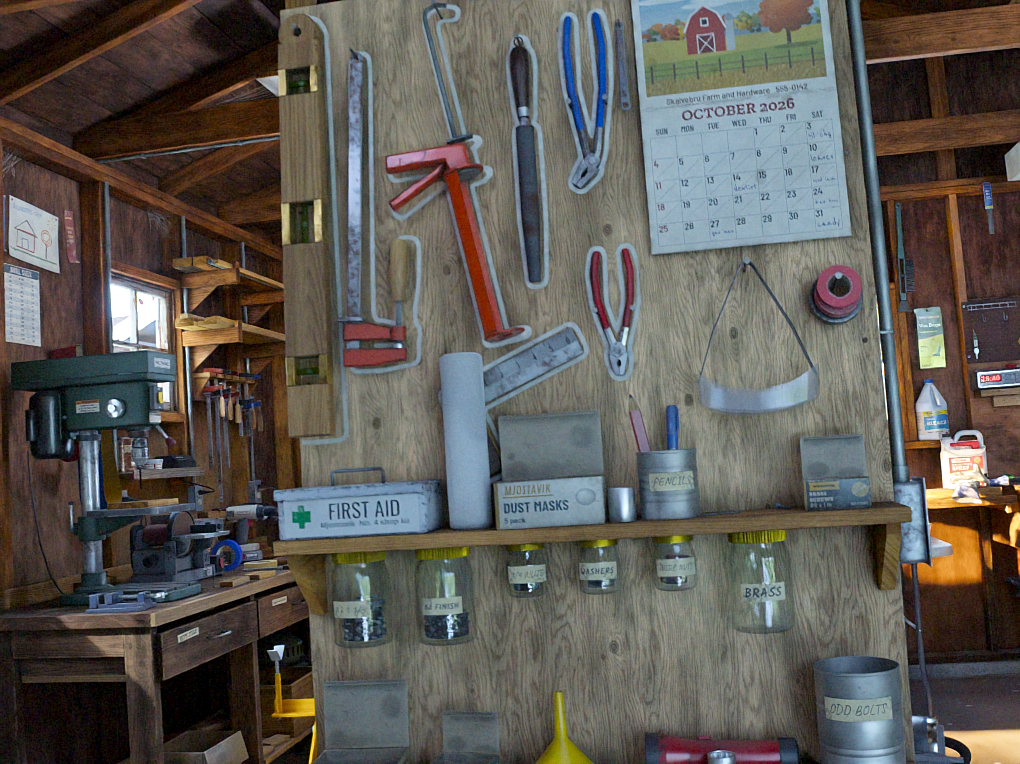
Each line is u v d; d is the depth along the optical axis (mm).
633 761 1333
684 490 1251
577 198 1394
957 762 3142
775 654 1310
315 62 1444
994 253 5088
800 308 1332
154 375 3228
